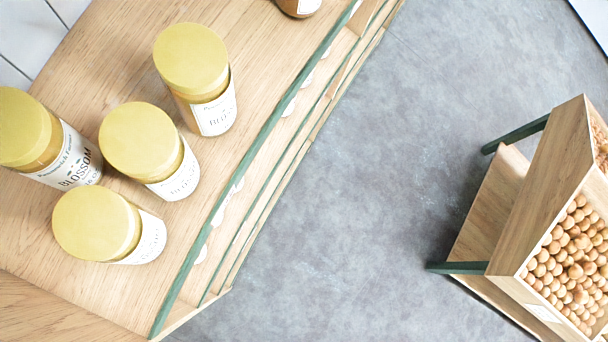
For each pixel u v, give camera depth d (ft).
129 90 1.091
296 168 4.895
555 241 4.208
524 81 7.028
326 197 5.654
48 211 1.045
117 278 1.172
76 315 1.046
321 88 2.410
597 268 4.724
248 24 1.212
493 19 6.504
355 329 6.164
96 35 1.011
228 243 2.323
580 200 4.080
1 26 0.737
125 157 0.802
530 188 4.552
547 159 4.458
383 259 6.197
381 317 6.331
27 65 0.900
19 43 0.825
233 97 1.069
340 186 5.719
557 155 4.278
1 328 0.702
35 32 0.855
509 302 6.597
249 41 1.226
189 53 0.820
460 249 5.958
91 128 1.062
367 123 5.745
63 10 0.901
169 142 0.840
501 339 7.607
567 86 7.625
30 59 0.897
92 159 0.980
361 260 6.038
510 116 6.965
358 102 5.630
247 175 2.307
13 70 0.860
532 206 4.334
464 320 7.095
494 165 6.048
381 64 5.686
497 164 6.074
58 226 0.758
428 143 6.252
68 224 0.768
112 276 1.164
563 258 4.277
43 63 0.956
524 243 4.160
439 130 6.310
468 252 6.036
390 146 5.966
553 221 3.822
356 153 5.746
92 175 1.015
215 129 1.145
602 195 3.947
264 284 5.458
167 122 0.829
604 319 4.927
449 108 6.337
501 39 6.647
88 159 0.955
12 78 0.873
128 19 1.043
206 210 1.268
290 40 1.286
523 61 6.959
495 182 6.101
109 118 0.771
